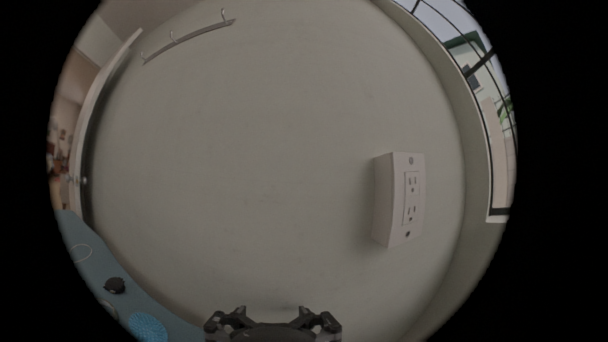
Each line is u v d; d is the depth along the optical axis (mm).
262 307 118
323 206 153
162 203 162
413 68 201
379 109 176
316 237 145
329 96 184
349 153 165
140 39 512
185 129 186
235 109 187
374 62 200
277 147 171
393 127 169
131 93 245
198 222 154
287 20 244
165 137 187
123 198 166
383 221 120
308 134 173
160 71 240
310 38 219
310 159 166
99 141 233
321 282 128
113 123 230
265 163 168
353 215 148
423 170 112
